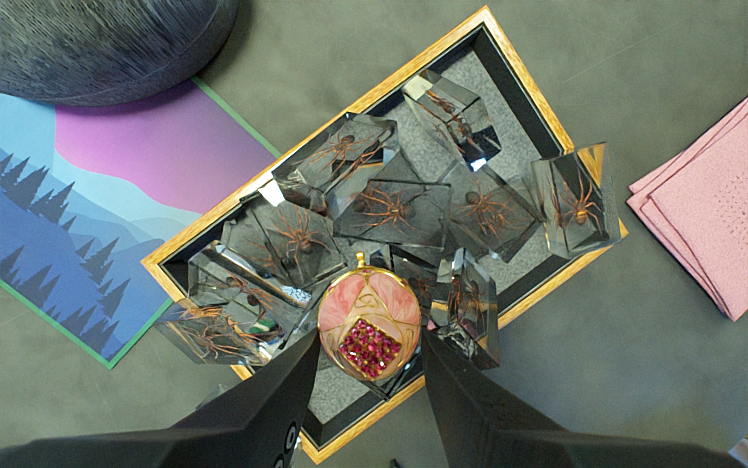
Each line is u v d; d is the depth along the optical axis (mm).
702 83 249
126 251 231
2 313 231
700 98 250
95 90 189
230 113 227
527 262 248
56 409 240
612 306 262
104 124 222
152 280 234
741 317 271
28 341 234
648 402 272
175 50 189
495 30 205
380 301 93
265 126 231
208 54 215
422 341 116
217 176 230
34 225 225
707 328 269
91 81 180
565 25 238
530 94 210
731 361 274
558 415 268
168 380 243
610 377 268
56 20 144
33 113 219
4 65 156
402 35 231
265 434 72
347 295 96
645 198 249
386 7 229
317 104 232
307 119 232
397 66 233
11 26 140
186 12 175
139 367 241
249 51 226
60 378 238
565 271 224
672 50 245
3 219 224
